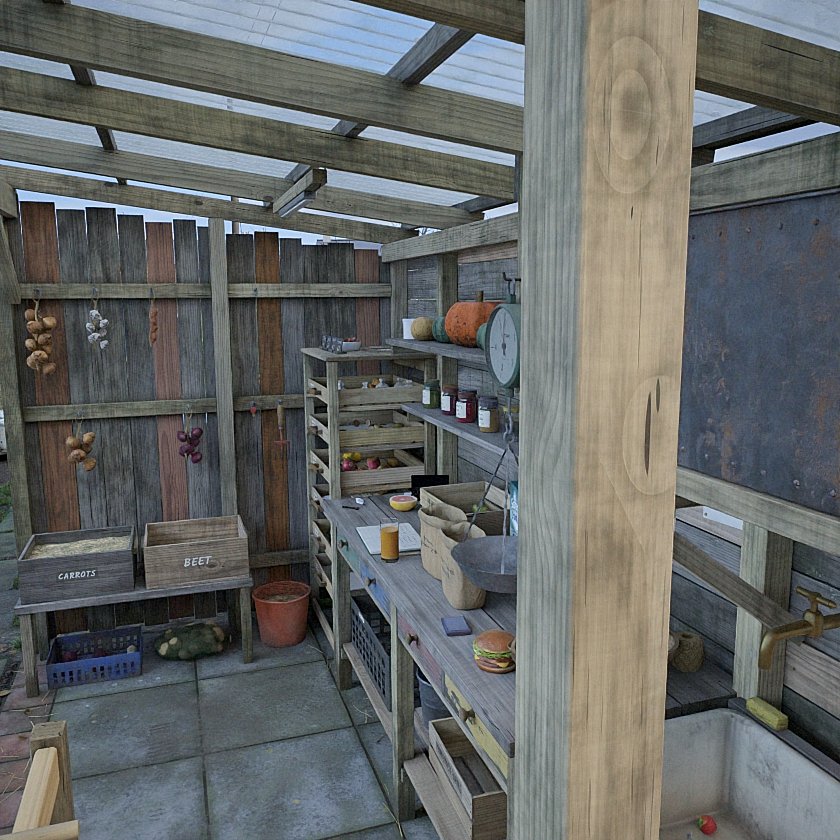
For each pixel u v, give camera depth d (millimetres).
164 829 2474
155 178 2765
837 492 928
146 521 3845
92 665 3403
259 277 3848
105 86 1894
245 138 2018
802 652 1586
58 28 1371
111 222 3591
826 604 1301
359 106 1564
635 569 459
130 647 3658
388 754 2872
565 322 433
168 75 1441
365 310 4050
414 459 3713
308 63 1519
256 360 3904
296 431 4026
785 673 1634
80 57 1389
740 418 1079
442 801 2268
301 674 3485
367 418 3986
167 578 3418
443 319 2828
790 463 996
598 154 411
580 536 443
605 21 401
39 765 725
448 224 3150
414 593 2238
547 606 475
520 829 534
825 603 1303
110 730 3043
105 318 3644
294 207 2491
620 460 444
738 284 1068
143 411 3727
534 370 474
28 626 3250
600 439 438
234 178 2853
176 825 2492
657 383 445
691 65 421
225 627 3988
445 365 3371
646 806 490
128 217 3611
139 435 3773
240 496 3980
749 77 1159
